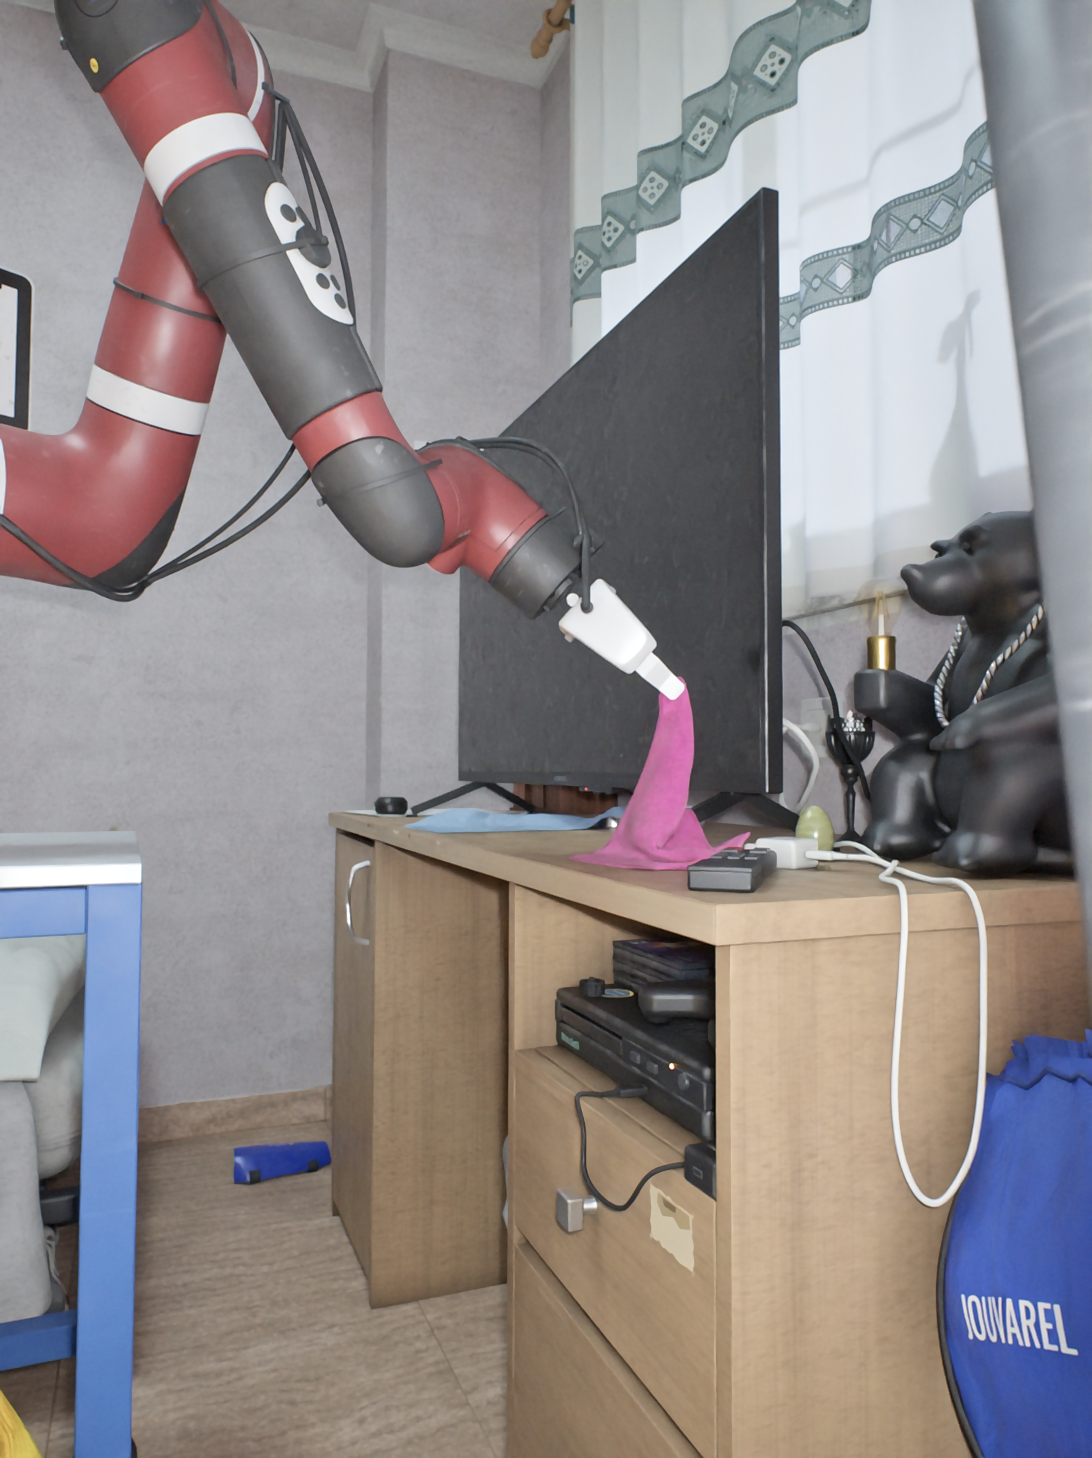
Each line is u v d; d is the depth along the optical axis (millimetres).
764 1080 627
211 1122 2284
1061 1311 527
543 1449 888
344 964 1804
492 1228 1621
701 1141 736
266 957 2349
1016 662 823
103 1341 769
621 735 1202
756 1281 619
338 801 2424
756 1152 623
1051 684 756
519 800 1790
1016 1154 605
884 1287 653
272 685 2378
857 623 1346
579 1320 833
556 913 999
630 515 1191
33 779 2187
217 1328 1494
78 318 2256
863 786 1039
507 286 2453
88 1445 762
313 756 2407
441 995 1606
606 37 1901
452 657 2365
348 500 781
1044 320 189
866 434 1253
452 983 1613
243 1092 2319
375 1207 1555
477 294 2424
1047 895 712
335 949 1891
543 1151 902
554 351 2385
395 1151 1570
